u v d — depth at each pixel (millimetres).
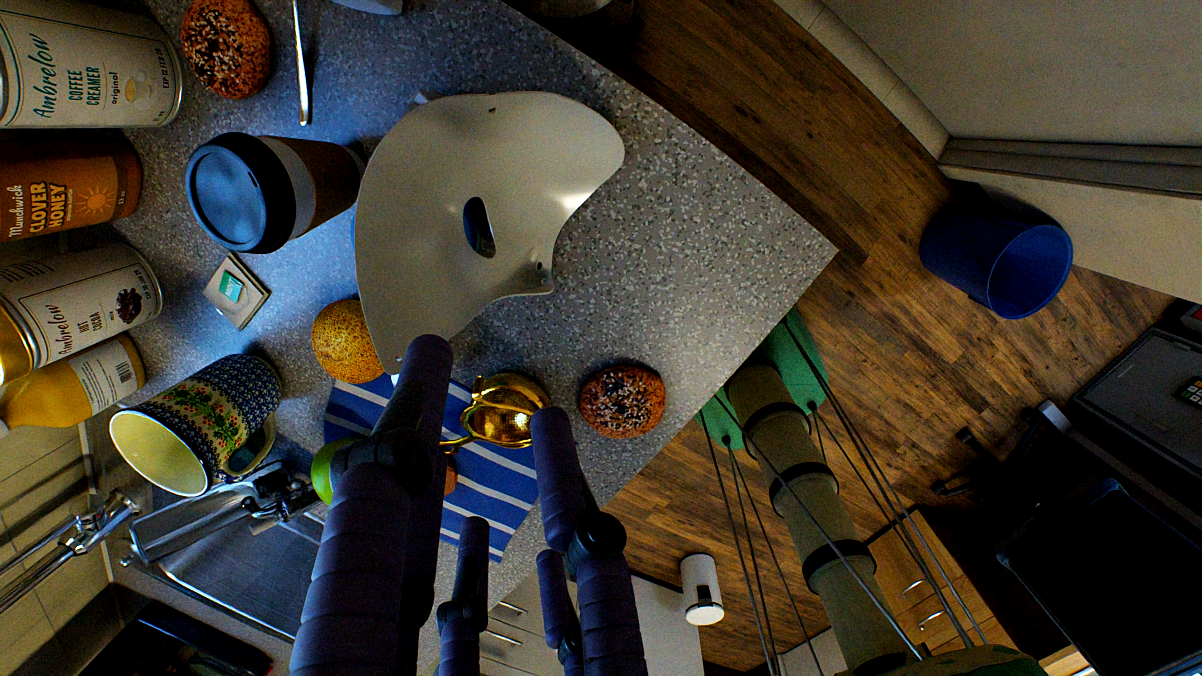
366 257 208
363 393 356
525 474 385
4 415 254
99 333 275
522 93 192
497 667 1232
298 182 195
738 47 976
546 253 287
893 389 1387
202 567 599
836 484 763
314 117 259
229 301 318
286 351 343
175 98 246
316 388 359
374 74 247
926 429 1461
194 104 255
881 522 1697
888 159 1065
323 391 360
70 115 193
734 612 2032
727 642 2187
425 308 238
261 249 194
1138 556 833
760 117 1047
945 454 1515
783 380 1175
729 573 1868
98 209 255
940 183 1080
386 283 221
